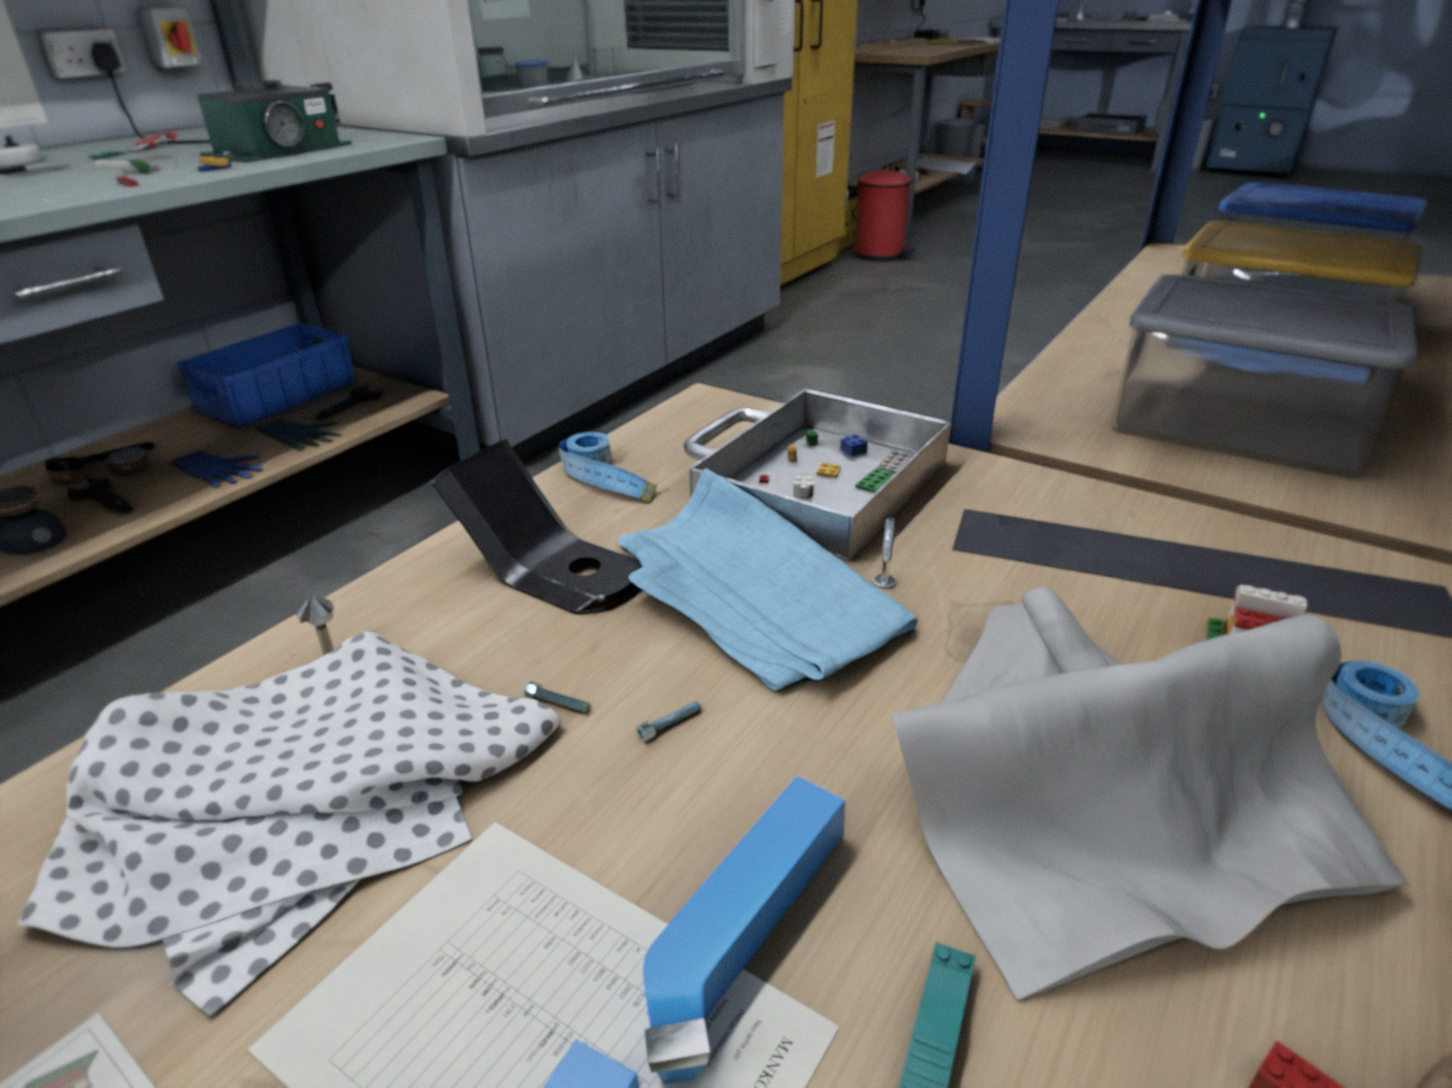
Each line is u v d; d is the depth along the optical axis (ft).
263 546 7.577
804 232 13.183
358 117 7.377
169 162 6.116
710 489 2.069
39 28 6.484
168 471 6.958
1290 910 1.245
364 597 1.908
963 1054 1.087
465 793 1.447
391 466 8.776
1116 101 22.001
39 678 6.185
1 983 1.184
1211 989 1.151
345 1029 1.123
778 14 9.642
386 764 1.365
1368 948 1.195
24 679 6.179
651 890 1.288
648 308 9.433
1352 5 18.910
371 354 8.749
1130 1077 1.062
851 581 1.841
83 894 1.278
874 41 16.040
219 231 7.919
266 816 1.345
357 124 7.421
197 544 7.620
